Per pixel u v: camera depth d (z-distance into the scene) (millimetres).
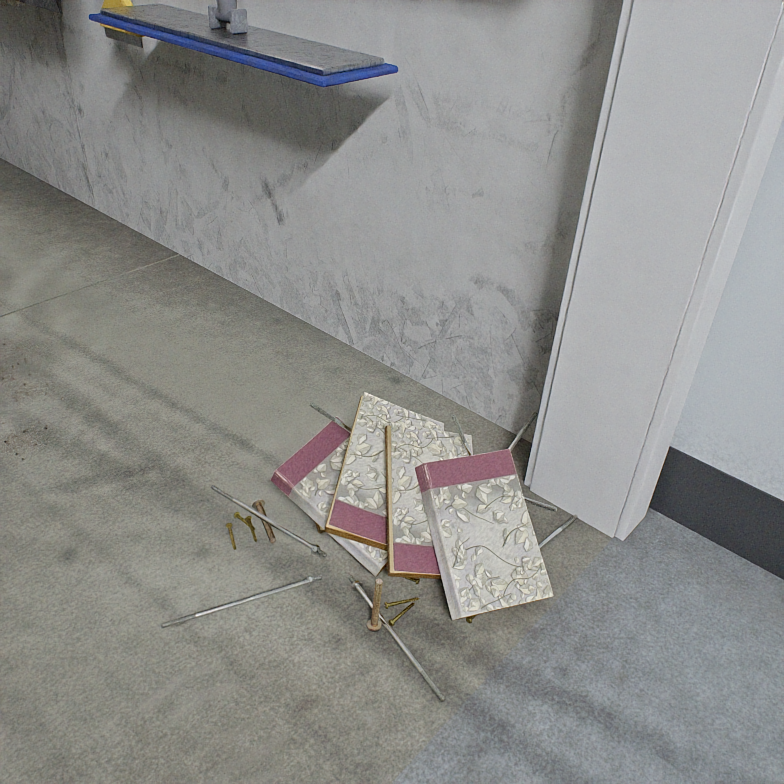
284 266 1253
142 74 1300
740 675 748
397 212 1027
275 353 1191
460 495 811
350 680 722
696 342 748
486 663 745
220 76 1161
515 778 651
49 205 1633
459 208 951
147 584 804
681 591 833
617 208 714
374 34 928
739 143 620
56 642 739
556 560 861
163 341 1203
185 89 1235
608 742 683
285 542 863
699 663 757
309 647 750
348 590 811
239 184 1243
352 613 786
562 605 809
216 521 885
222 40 903
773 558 851
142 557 834
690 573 855
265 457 984
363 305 1157
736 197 641
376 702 704
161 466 959
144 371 1131
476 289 988
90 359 1151
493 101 854
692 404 843
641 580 843
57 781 629
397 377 1152
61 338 1195
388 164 1001
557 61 782
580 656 757
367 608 793
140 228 1531
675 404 793
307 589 809
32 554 829
